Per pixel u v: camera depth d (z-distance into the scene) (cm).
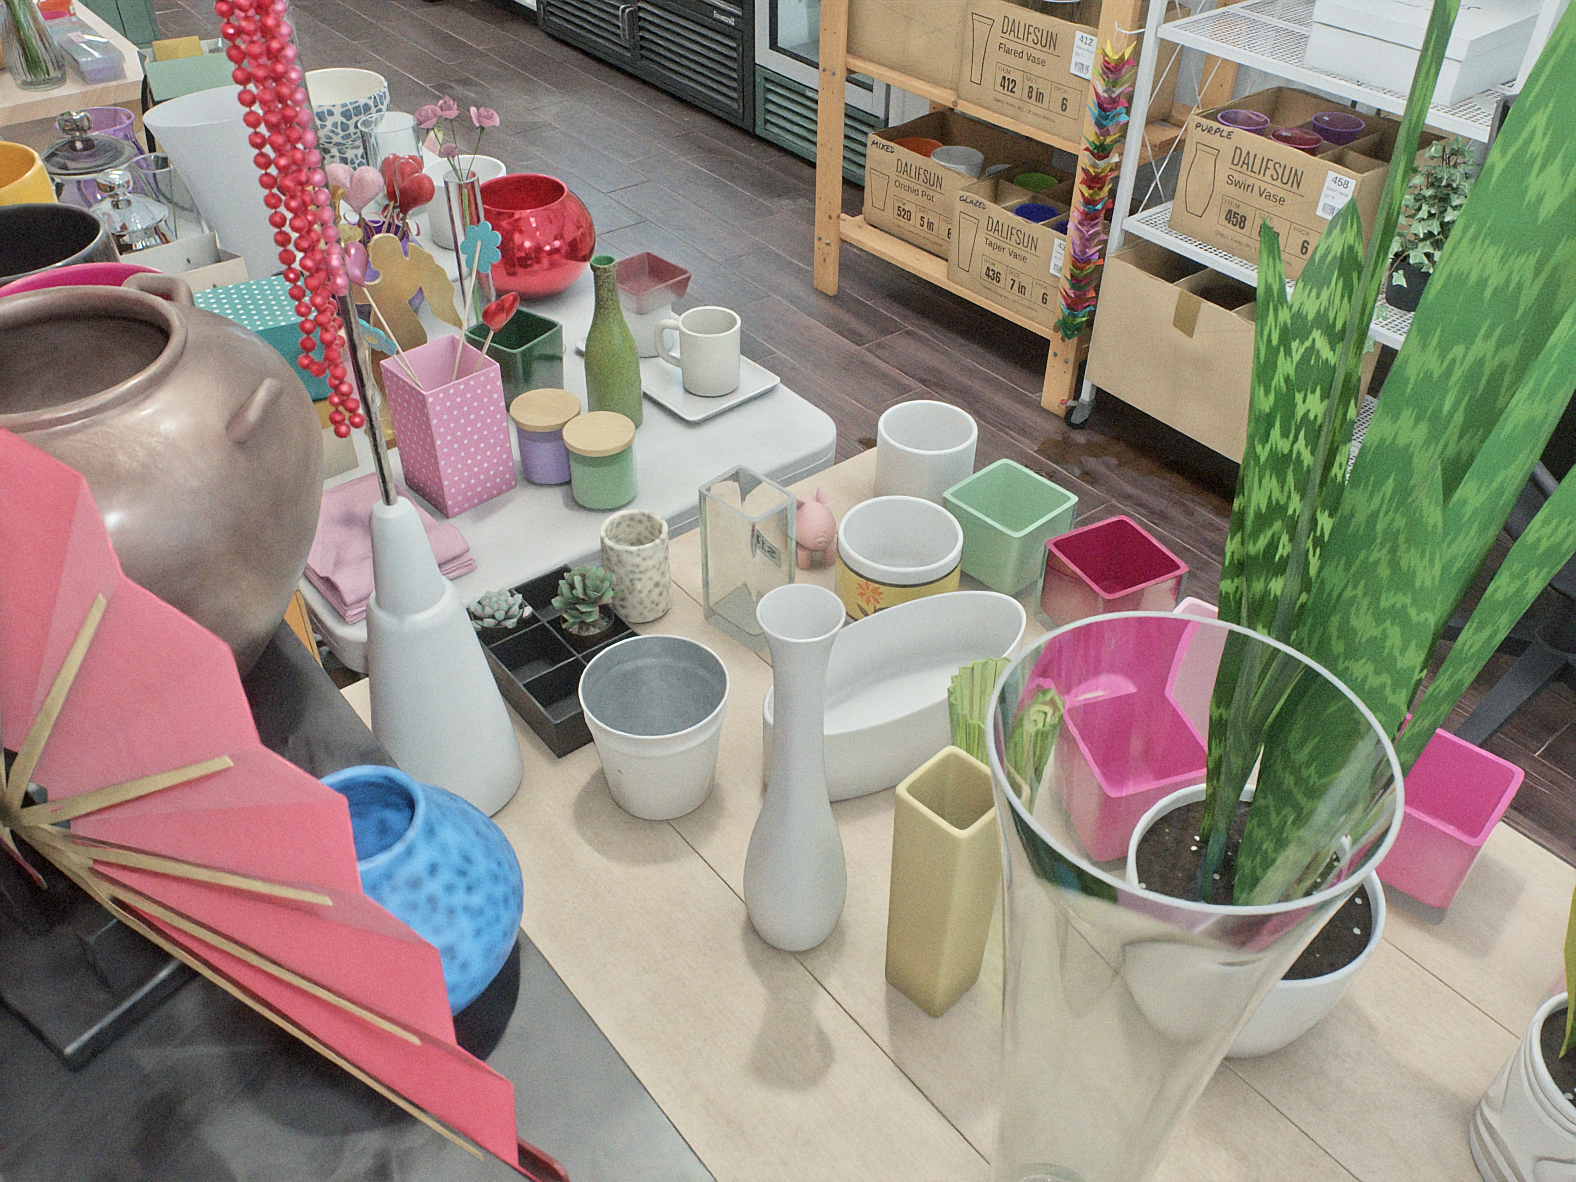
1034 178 303.6
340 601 124.1
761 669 118.8
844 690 115.4
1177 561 117.6
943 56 281.4
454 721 98.6
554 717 113.2
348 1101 53.8
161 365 60.1
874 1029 91.1
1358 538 67.0
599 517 137.7
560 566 123.1
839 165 313.6
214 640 33.0
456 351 137.5
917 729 104.9
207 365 62.4
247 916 42.9
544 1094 54.1
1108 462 278.7
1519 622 219.7
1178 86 285.0
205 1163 51.7
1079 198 263.2
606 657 104.5
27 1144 52.2
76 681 39.4
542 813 105.5
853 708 114.0
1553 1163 77.3
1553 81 51.0
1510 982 94.7
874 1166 83.6
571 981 93.7
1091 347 270.9
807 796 86.8
